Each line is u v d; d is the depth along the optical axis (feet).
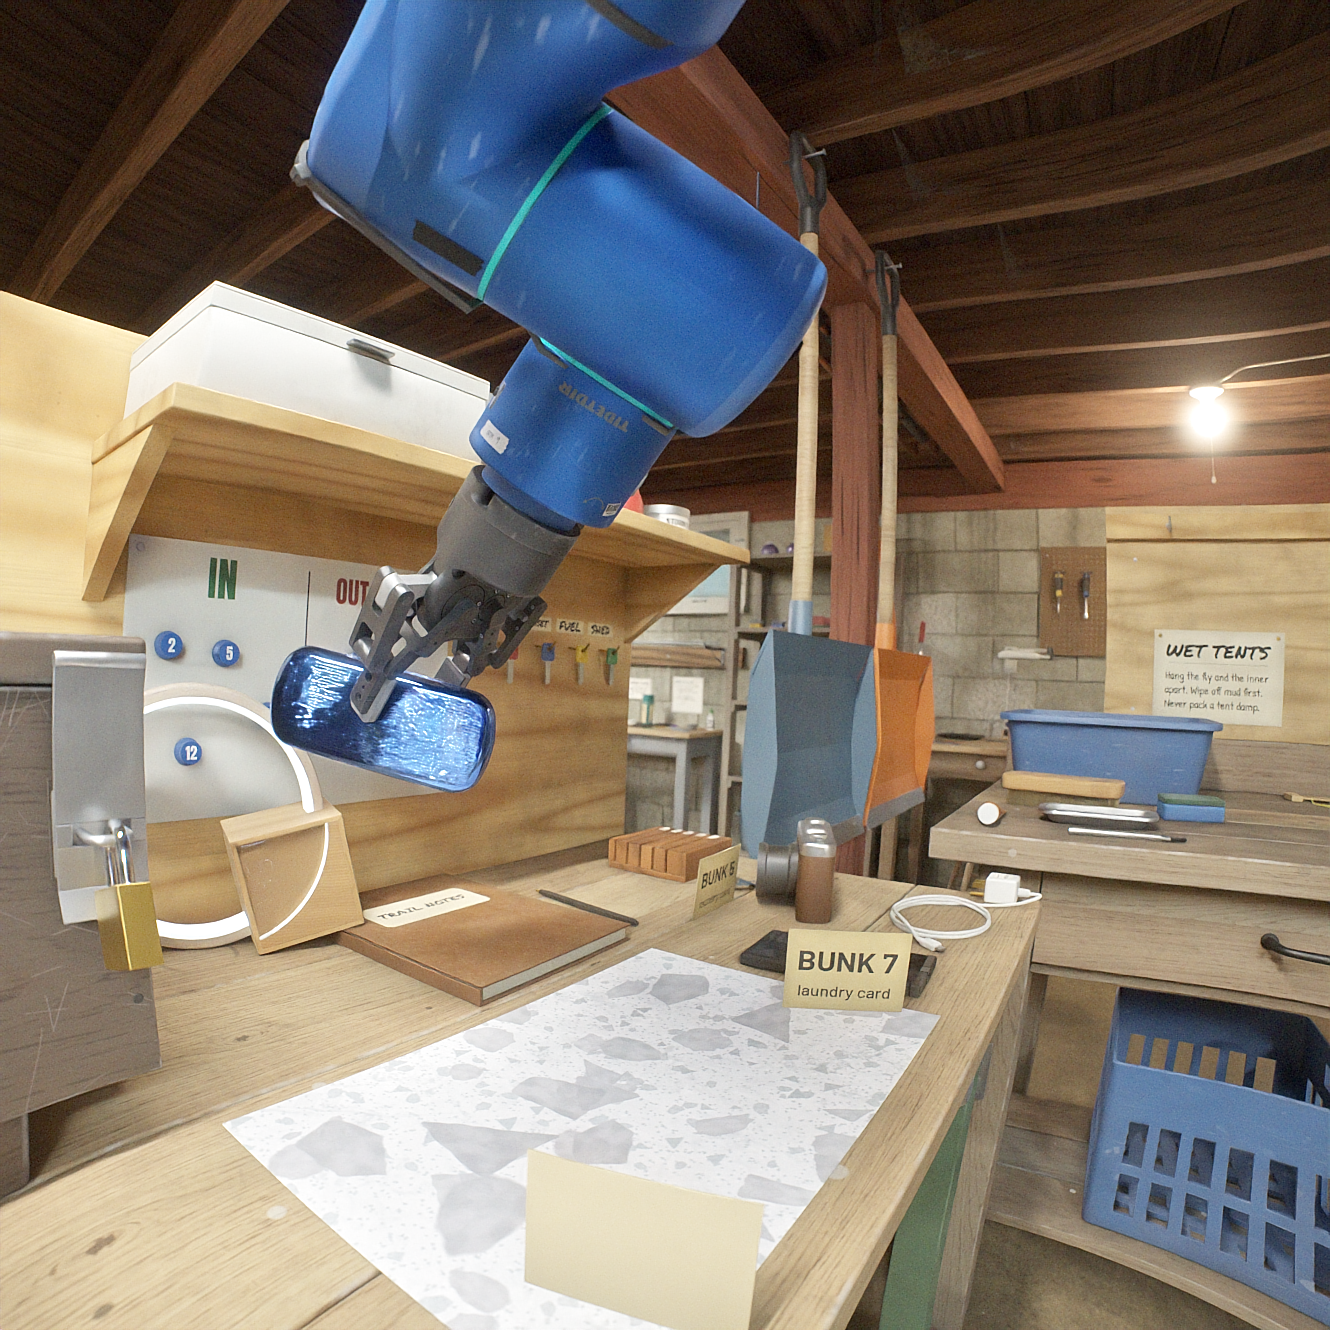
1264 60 3.732
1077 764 3.727
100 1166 0.907
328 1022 1.493
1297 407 7.359
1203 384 6.907
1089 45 3.173
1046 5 3.285
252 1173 0.947
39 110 4.418
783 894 2.552
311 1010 1.538
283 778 2.173
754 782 3.386
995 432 9.618
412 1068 1.342
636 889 2.736
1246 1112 2.678
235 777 2.036
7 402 1.451
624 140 0.808
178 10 3.657
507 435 1.255
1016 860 2.820
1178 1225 2.798
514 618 1.675
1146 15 3.035
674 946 2.152
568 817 3.323
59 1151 0.926
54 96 4.301
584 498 1.302
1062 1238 2.972
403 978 1.785
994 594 11.148
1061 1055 5.804
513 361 9.257
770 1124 1.215
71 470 1.591
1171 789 3.442
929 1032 1.567
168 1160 0.942
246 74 4.132
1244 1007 3.475
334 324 1.619
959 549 11.455
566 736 3.294
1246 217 4.728
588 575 3.373
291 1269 0.778
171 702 1.699
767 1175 1.061
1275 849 2.426
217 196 5.433
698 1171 1.073
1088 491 10.265
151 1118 1.034
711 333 0.894
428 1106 1.213
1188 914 2.569
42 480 1.534
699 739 13.213
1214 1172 2.732
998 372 8.343
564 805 3.298
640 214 0.820
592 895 2.635
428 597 1.388
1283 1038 3.355
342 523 2.319
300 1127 1.085
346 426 1.633
